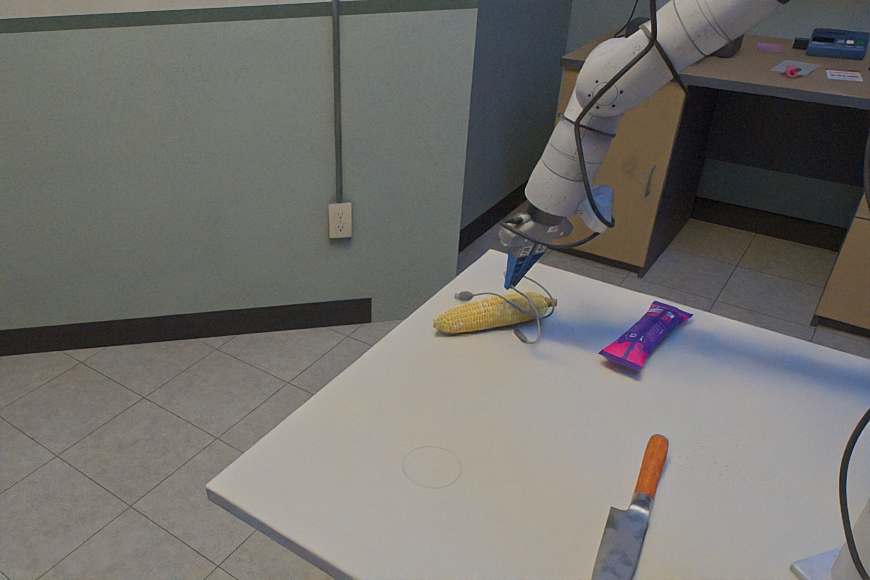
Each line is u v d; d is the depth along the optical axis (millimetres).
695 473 842
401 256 2339
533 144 3123
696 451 871
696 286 2608
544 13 2782
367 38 1954
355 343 2367
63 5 1820
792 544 755
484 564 744
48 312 2294
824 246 2809
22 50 1866
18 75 1898
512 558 749
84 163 2047
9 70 1888
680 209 2830
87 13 1837
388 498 822
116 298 2296
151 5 1845
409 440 900
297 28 1918
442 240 2325
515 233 926
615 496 815
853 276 2223
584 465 857
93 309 2308
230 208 2176
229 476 857
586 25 2971
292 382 2204
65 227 2145
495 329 1098
